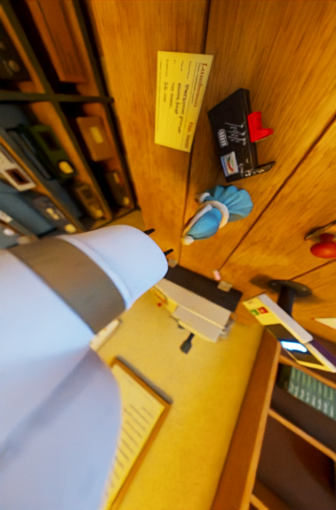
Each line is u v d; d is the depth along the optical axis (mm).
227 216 226
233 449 491
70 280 57
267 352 645
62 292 54
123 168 1359
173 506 439
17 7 660
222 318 461
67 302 54
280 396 597
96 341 758
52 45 723
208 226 193
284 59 132
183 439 529
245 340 753
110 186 1499
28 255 58
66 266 59
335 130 149
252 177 220
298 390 539
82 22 724
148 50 172
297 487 452
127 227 112
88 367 55
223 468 480
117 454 506
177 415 572
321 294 334
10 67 663
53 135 959
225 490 429
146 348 738
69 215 1205
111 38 181
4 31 606
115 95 229
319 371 651
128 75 201
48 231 1488
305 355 265
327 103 139
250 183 228
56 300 52
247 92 154
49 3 653
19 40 622
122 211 1794
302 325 745
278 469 476
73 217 1242
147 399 602
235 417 564
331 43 117
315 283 318
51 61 768
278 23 121
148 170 312
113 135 1130
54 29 701
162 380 648
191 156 245
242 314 696
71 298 55
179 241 472
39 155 964
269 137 177
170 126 222
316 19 113
